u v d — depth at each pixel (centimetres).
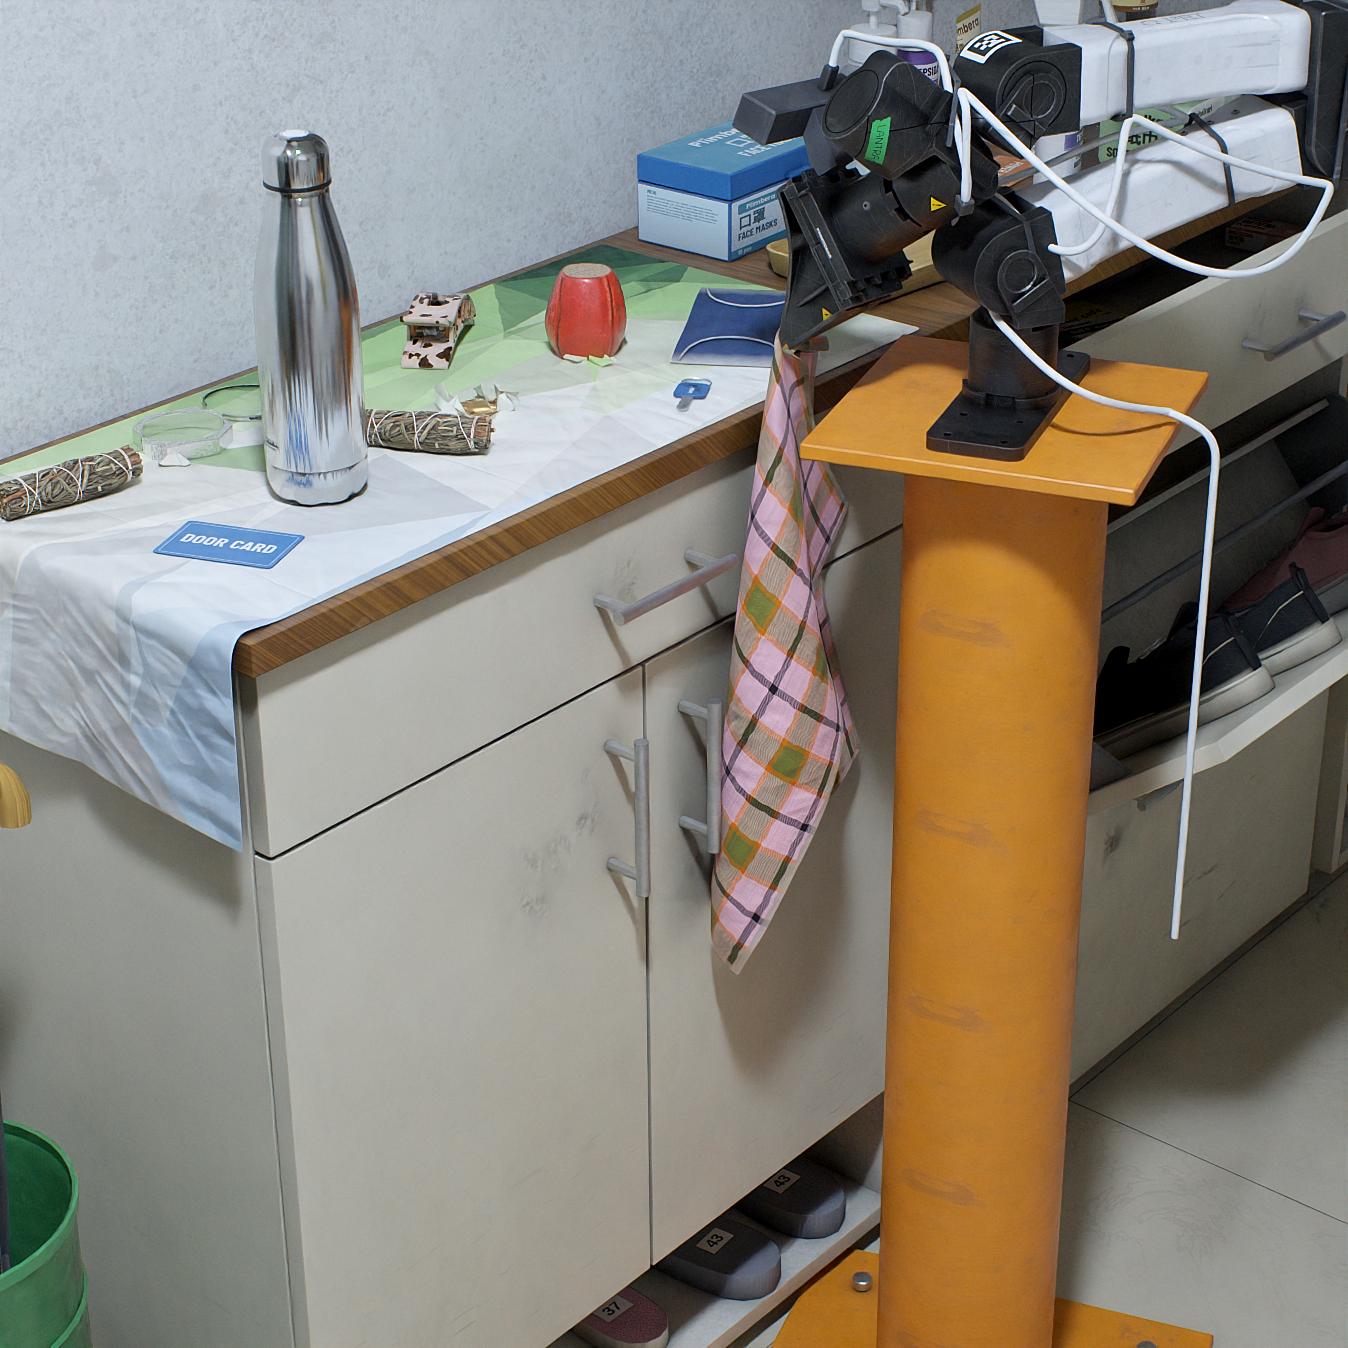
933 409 200.7
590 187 242.0
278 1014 186.8
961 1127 220.6
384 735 186.2
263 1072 190.2
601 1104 218.6
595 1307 226.4
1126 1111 284.2
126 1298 213.7
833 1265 260.8
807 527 213.9
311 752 181.1
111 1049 202.2
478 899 199.1
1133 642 270.1
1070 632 202.6
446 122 226.1
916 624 204.9
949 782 207.7
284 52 210.6
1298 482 294.8
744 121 192.1
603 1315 246.0
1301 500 294.5
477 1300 213.3
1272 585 270.0
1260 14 193.1
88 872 195.8
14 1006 209.2
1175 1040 295.5
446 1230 207.6
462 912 198.1
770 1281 251.0
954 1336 229.9
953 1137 221.2
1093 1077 289.5
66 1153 197.6
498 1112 208.4
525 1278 217.4
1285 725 298.3
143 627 178.2
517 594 192.7
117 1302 214.9
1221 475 287.5
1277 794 301.9
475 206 231.6
